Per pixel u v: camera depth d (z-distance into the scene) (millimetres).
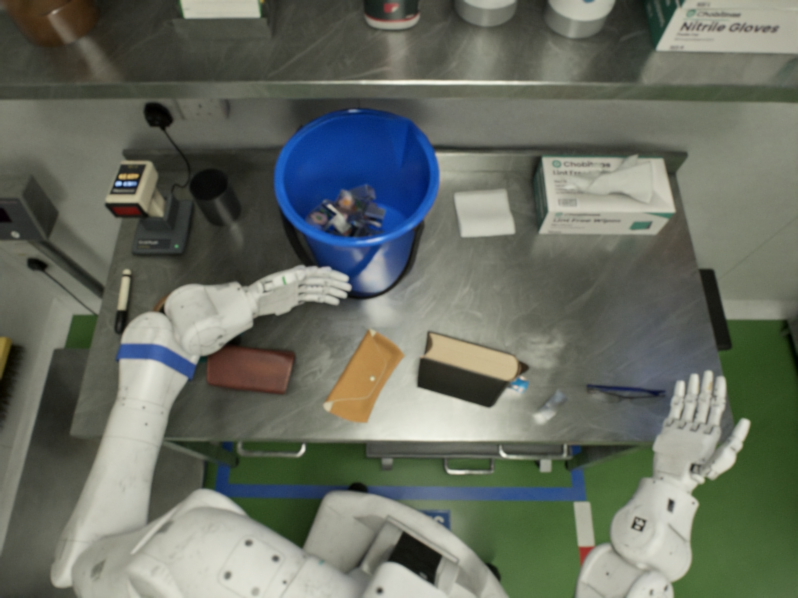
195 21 699
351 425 994
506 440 982
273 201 1188
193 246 1145
